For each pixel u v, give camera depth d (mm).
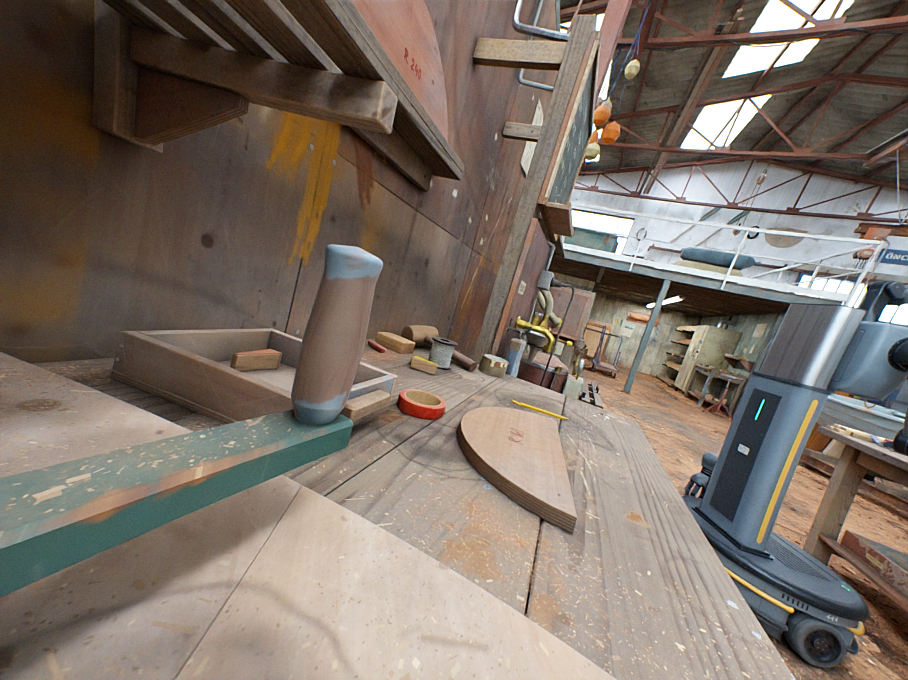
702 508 1895
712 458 2126
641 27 5138
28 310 435
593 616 286
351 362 220
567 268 8759
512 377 1048
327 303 209
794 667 1552
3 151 395
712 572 397
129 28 420
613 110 9199
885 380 1606
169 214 511
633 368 6757
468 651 187
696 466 3585
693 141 10522
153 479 151
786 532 2729
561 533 370
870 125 8932
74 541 135
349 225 824
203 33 375
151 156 481
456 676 175
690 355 9078
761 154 8256
